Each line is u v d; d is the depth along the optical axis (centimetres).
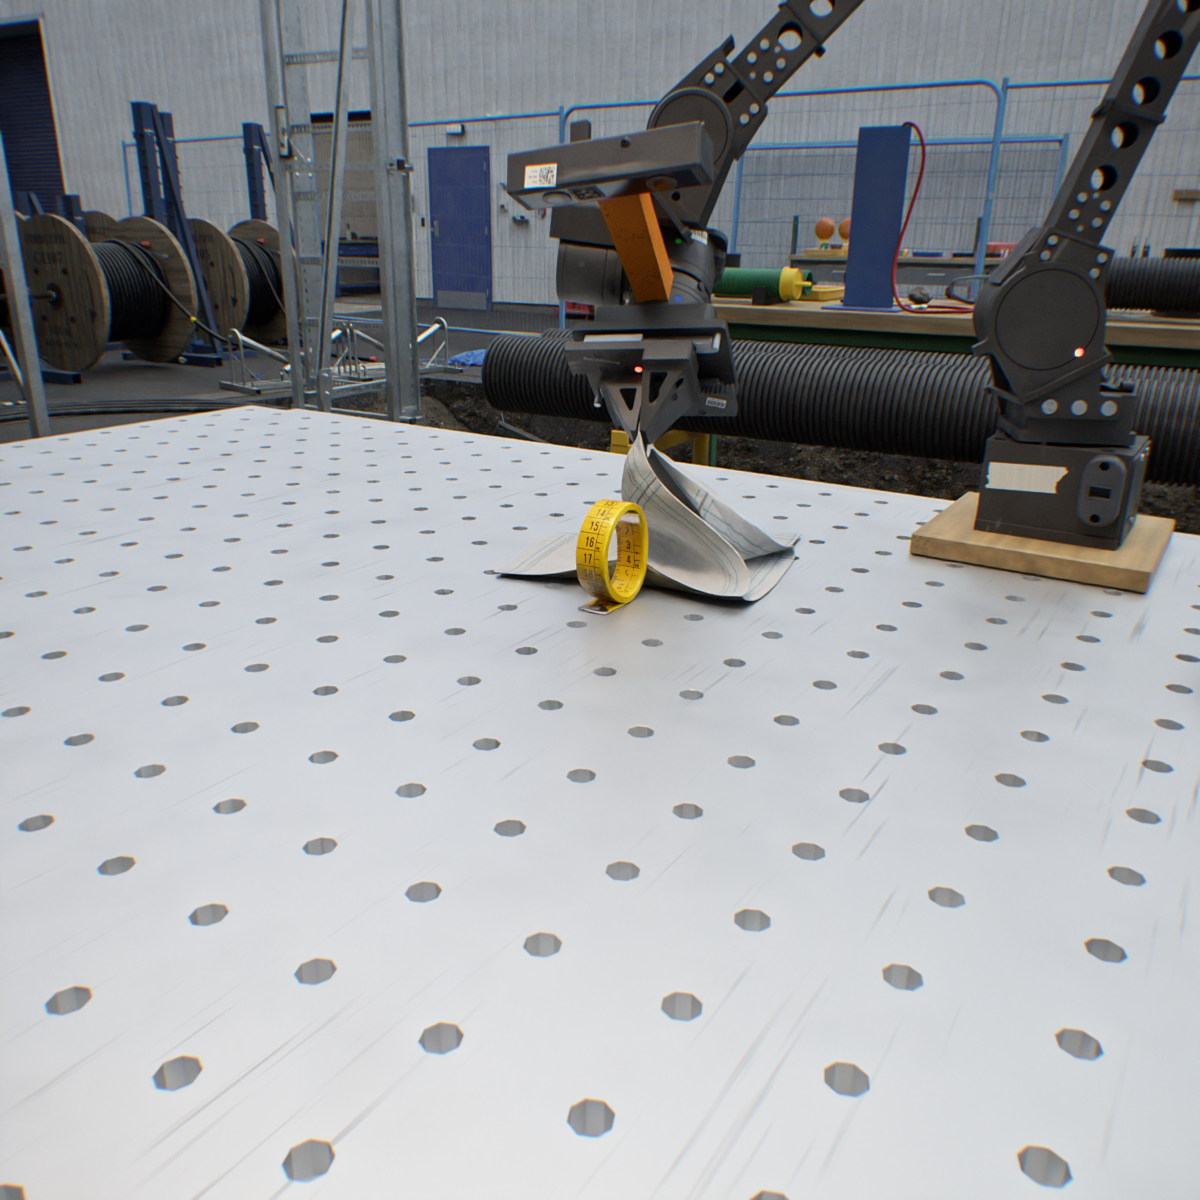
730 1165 25.8
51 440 111.6
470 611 63.1
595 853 38.7
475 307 1434.2
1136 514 80.6
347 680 53.2
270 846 38.8
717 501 67.3
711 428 217.0
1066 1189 25.3
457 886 36.6
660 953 33.3
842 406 198.3
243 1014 30.5
